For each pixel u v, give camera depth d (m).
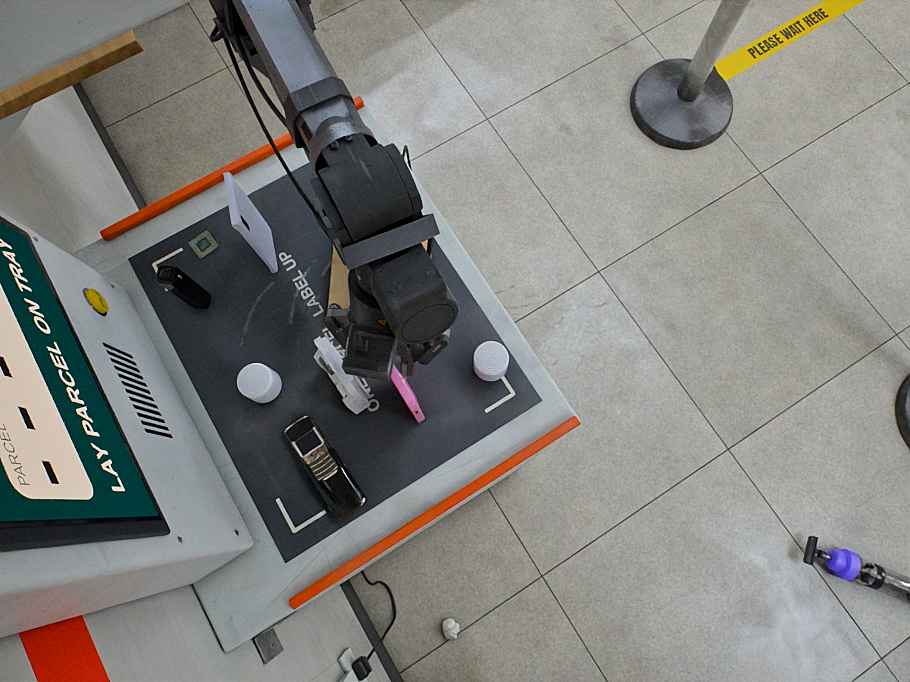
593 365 1.665
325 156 0.450
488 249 1.754
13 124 0.881
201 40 1.942
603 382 1.652
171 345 0.851
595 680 1.462
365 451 0.811
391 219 0.461
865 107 1.879
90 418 0.548
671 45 1.938
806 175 1.817
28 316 0.548
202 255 0.881
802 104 1.881
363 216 0.446
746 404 1.637
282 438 0.816
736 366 1.664
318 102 0.470
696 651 1.479
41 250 0.674
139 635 0.619
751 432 1.617
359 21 1.961
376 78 1.905
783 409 1.634
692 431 1.618
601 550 1.539
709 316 1.702
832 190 1.804
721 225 1.775
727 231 1.770
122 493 0.527
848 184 1.810
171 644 0.662
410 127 1.859
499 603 1.507
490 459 0.811
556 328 1.692
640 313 1.704
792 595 1.512
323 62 0.488
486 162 1.828
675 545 1.543
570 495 1.575
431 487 0.801
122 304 0.818
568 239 1.763
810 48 1.935
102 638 0.566
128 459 0.571
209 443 0.816
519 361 0.846
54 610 0.467
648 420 1.626
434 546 1.542
